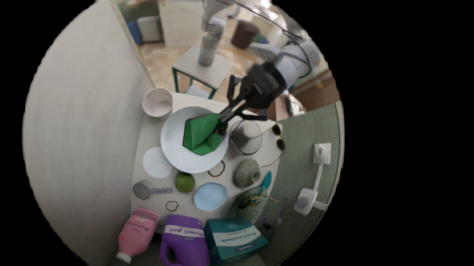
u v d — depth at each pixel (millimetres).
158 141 337
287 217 140
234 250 123
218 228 247
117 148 224
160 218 313
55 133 52
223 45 1380
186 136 327
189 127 324
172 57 1342
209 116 255
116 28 75
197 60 525
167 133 288
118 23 68
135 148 333
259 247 96
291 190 197
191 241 176
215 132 246
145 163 325
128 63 171
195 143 282
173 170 330
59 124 58
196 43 1256
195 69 518
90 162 131
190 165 284
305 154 177
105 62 107
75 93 75
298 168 200
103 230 121
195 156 315
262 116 161
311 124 155
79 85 77
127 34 113
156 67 1326
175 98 349
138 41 1175
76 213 63
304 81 688
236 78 177
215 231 232
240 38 1093
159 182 326
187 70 518
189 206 319
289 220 119
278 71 96
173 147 306
